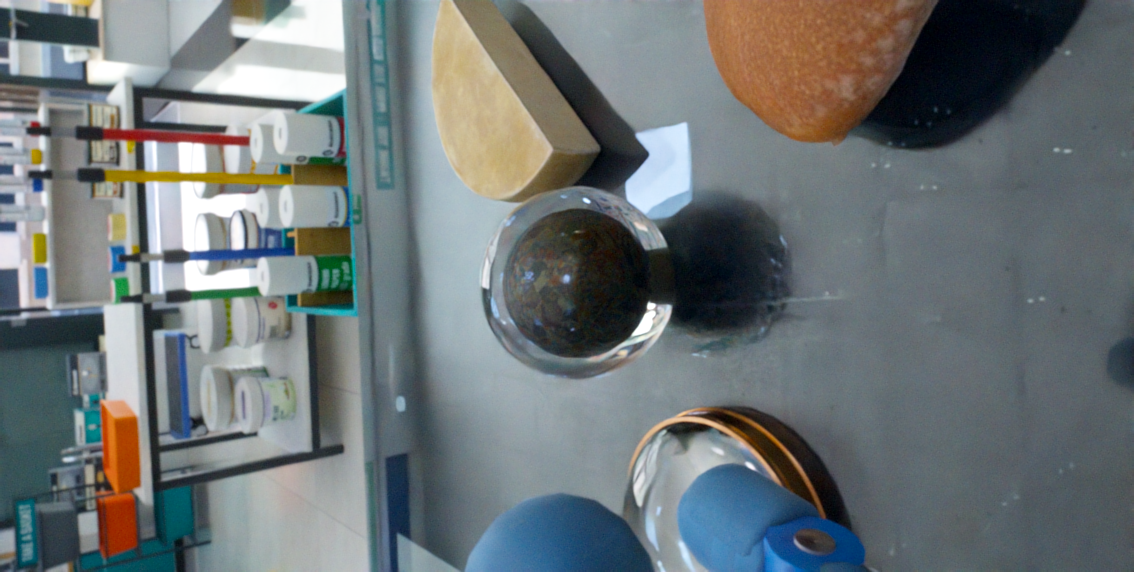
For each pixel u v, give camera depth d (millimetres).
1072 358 216
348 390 3285
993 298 233
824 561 123
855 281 268
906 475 256
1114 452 209
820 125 221
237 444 4679
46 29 5249
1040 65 220
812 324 282
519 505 81
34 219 2958
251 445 4445
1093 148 210
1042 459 223
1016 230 227
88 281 3077
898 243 255
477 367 470
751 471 147
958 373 242
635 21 349
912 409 254
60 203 3025
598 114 371
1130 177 204
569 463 400
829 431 278
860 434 269
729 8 236
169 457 5657
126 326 2983
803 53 210
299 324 3264
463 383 484
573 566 73
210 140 2003
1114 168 206
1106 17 206
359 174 593
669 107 334
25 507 4943
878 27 196
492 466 460
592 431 384
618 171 361
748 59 231
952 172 241
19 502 4924
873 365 264
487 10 410
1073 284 215
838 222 272
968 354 239
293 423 3366
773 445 280
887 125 257
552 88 376
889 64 203
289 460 3196
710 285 319
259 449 4325
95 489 5534
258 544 4413
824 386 279
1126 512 207
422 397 529
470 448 480
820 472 282
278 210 1919
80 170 1816
